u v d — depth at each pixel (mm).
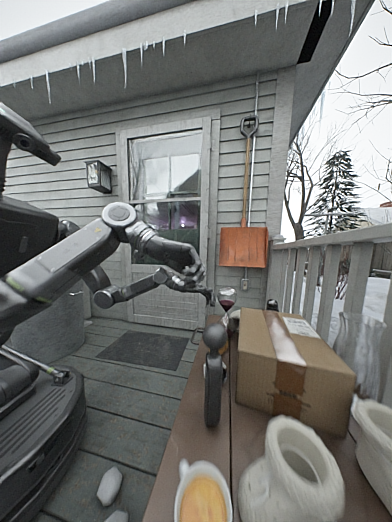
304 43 1013
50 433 458
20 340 973
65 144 1620
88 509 461
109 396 820
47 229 492
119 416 722
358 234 400
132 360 1087
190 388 345
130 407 765
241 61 1116
